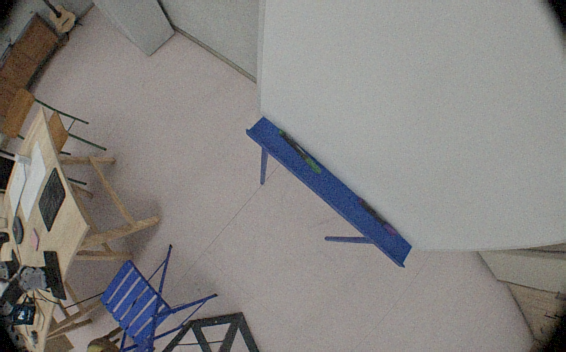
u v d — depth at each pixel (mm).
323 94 311
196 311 1145
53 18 1192
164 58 1463
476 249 279
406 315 1129
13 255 454
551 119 77
